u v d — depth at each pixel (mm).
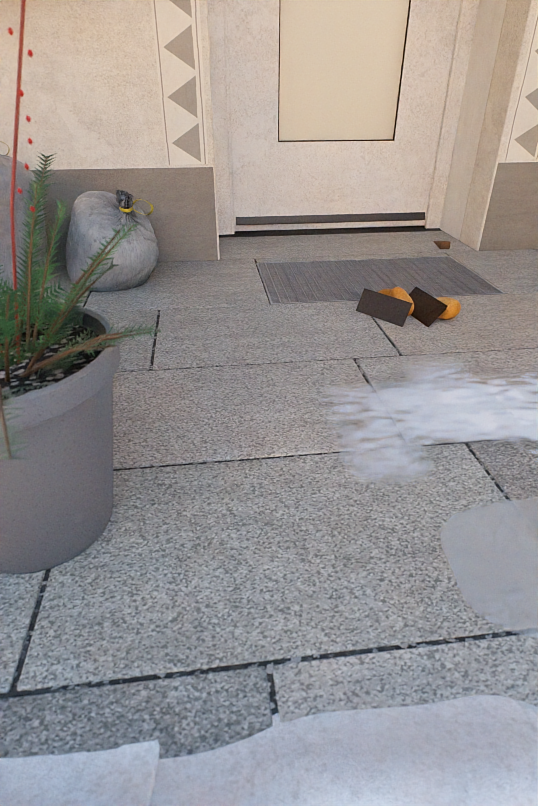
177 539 788
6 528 658
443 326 1479
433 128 2252
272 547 775
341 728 545
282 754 515
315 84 2116
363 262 2012
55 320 600
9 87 1647
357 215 2409
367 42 2061
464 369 1258
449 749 501
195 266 1956
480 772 466
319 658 630
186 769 517
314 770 483
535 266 1965
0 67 1617
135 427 1044
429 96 2183
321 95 2140
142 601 694
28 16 1559
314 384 1194
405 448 986
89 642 643
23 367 667
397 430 1044
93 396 642
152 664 619
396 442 1002
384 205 2404
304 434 1024
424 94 2176
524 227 2120
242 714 570
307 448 985
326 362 1288
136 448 984
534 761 477
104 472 737
